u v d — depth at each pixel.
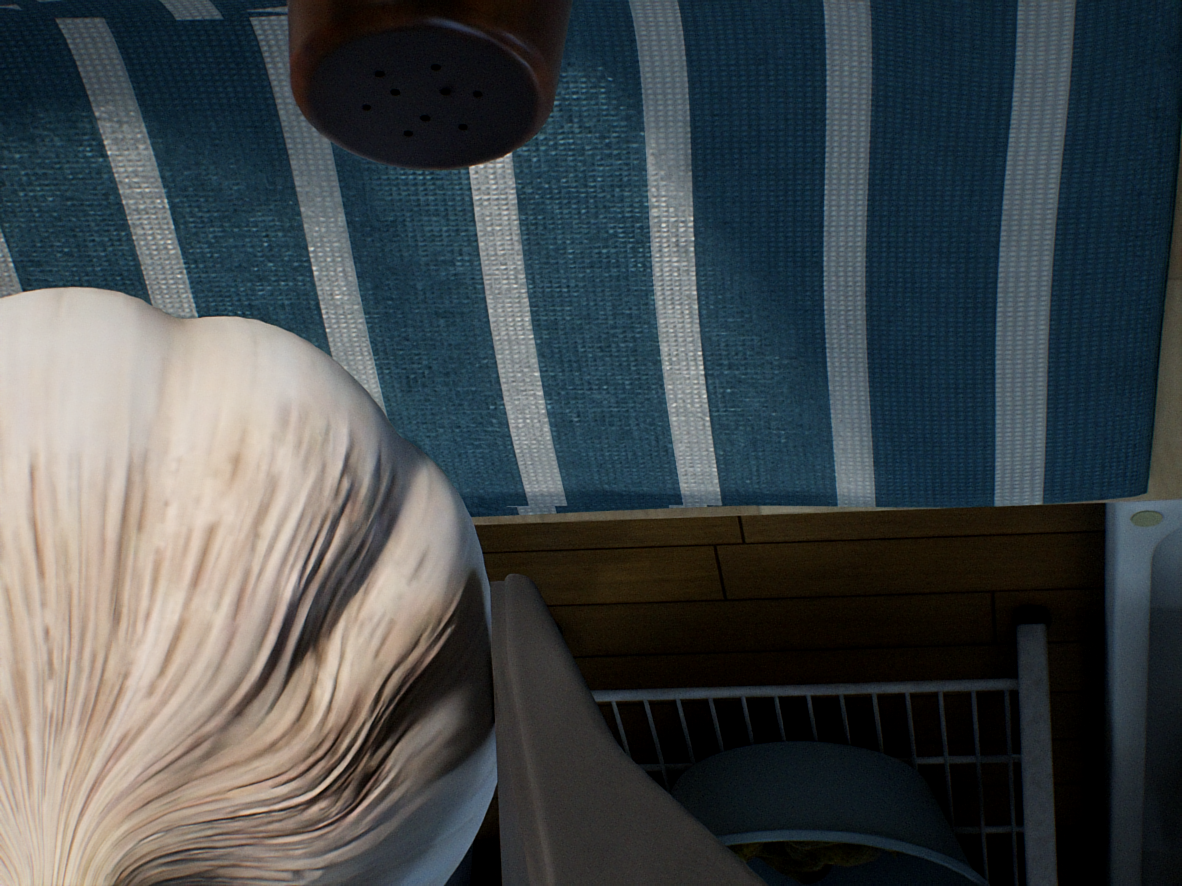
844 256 0.553
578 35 0.502
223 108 0.523
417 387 0.594
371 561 0.214
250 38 0.507
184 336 0.217
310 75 0.364
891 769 2.209
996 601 2.144
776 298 0.565
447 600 0.218
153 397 0.211
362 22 0.356
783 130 0.523
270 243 0.556
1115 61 0.498
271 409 0.211
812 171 0.532
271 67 0.513
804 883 2.323
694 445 0.607
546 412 0.599
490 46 0.358
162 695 0.206
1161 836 2.291
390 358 0.586
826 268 0.557
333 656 0.212
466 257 0.557
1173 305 0.570
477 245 0.554
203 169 0.537
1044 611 2.145
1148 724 2.223
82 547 0.205
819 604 2.156
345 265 0.561
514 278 0.563
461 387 0.593
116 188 0.542
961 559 2.096
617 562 2.115
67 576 0.205
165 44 0.508
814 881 2.319
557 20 0.367
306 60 0.362
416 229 0.551
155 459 0.209
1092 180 0.532
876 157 0.528
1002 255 0.551
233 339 0.217
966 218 0.542
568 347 0.581
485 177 0.537
